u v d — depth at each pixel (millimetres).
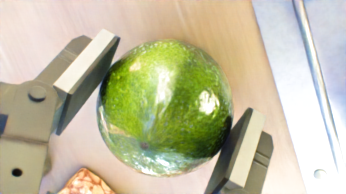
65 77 150
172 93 158
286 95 202
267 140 168
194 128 160
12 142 122
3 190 112
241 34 197
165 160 163
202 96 162
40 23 217
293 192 221
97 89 224
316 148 208
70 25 214
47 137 132
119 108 163
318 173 212
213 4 195
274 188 223
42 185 257
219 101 166
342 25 185
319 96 197
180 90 159
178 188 236
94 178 239
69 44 166
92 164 243
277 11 189
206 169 228
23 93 139
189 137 160
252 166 157
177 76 161
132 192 244
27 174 117
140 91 160
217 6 195
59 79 148
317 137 206
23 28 221
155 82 160
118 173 241
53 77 153
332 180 213
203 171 228
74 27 214
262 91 205
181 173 173
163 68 162
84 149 240
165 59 165
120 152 169
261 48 197
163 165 165
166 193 239
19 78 232
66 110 152
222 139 171
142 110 159
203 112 161
